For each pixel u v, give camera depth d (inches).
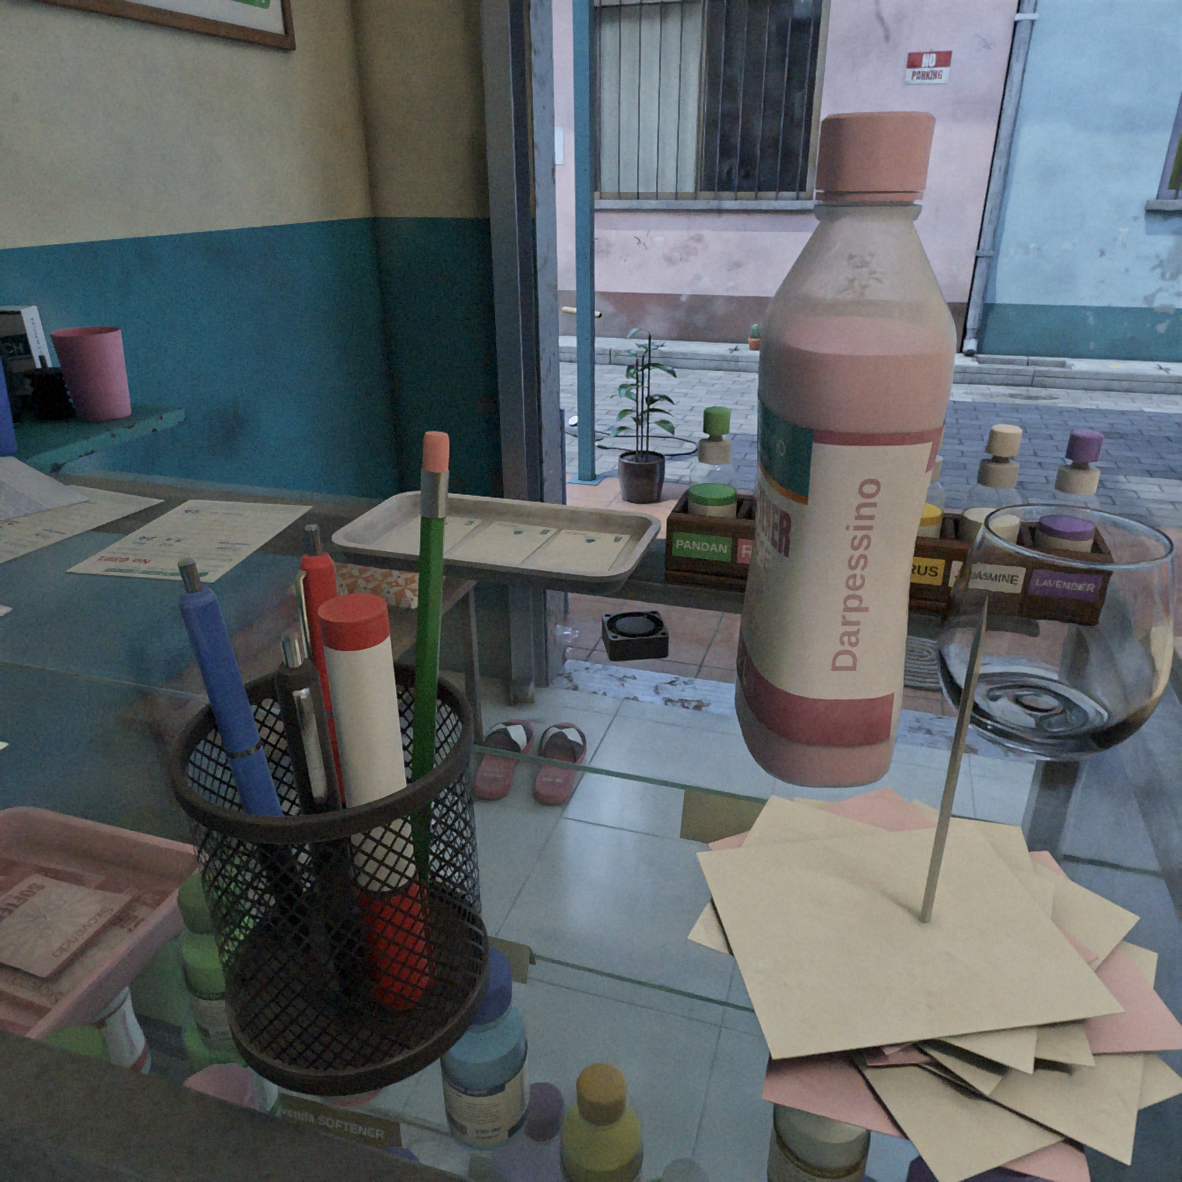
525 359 78.07
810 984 10.26
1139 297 214.60
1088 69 200.51
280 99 64.52
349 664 9.08
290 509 28.14
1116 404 198.31
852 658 14.19
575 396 209.08
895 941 10.82
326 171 70.55
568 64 231.26
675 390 214.13
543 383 79.41
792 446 13.24
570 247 249.45
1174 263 209.94
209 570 23.87
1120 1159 8.99
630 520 25.60
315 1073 10.16
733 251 237.26
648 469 138.57
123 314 53.66
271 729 11.47
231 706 10.23
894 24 207.64
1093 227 211.78
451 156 73.37
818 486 13.15
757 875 11.83
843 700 14.42
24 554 24.99
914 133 12.10
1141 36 195.66
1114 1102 9.53
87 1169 10.13
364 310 77.92
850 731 14.63
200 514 27.77
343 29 70.47
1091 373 209.22
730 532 22.06
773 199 230.26
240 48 60.19
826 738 14.67
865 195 12.41
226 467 63.74
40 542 25.74
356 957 9.58
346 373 76.48
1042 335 223.68
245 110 61.31
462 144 72.73
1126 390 208.51
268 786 10.77
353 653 9.03
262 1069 10.41
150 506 28.52
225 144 59.91
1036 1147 9.19
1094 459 19.83
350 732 9.43
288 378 69.14
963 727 9.91
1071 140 206.45
